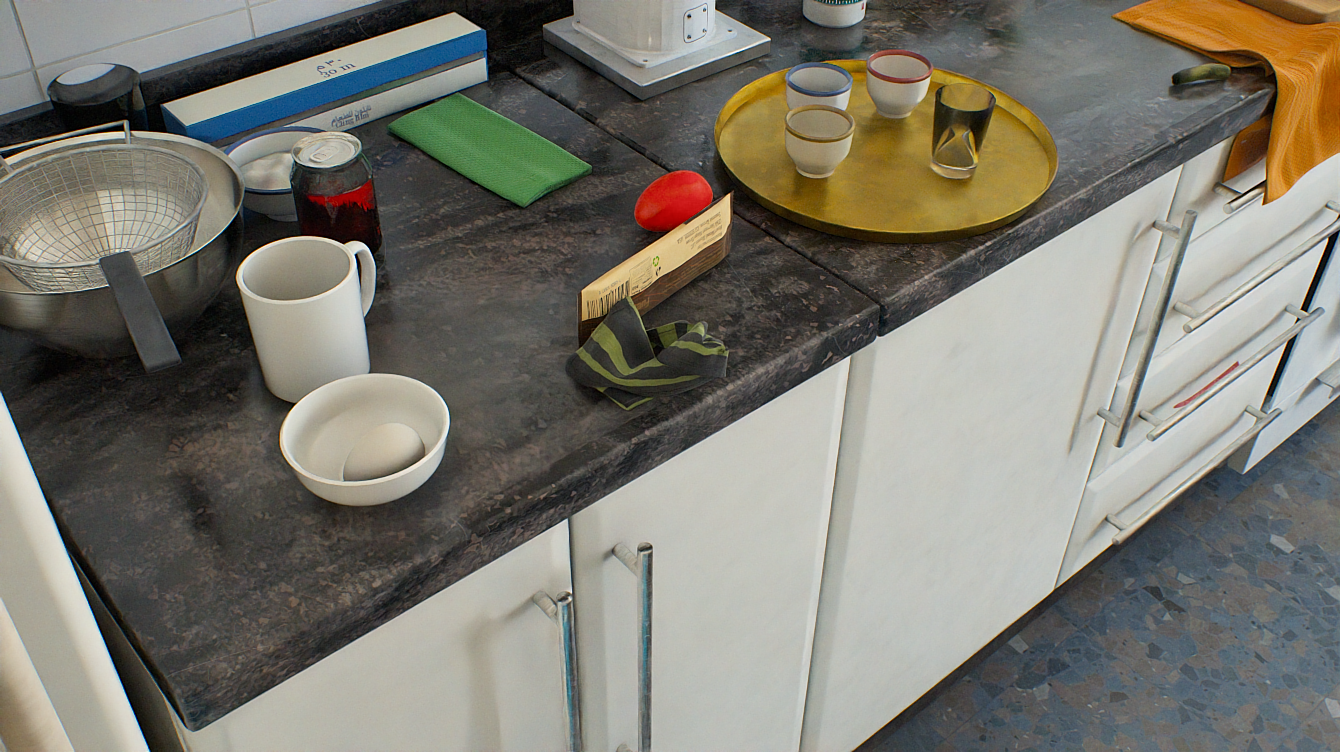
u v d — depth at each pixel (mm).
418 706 945
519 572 943
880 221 1138
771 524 1156
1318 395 2170
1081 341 1406
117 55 1177
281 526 856
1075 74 1365
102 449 910
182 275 930
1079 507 1695
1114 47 1415
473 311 1037
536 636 1000
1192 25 1450
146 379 968
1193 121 1291
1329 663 1899
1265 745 1790
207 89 1229
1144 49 1412
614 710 1139
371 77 1241
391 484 827
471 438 923
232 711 790
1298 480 2191
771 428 1073
